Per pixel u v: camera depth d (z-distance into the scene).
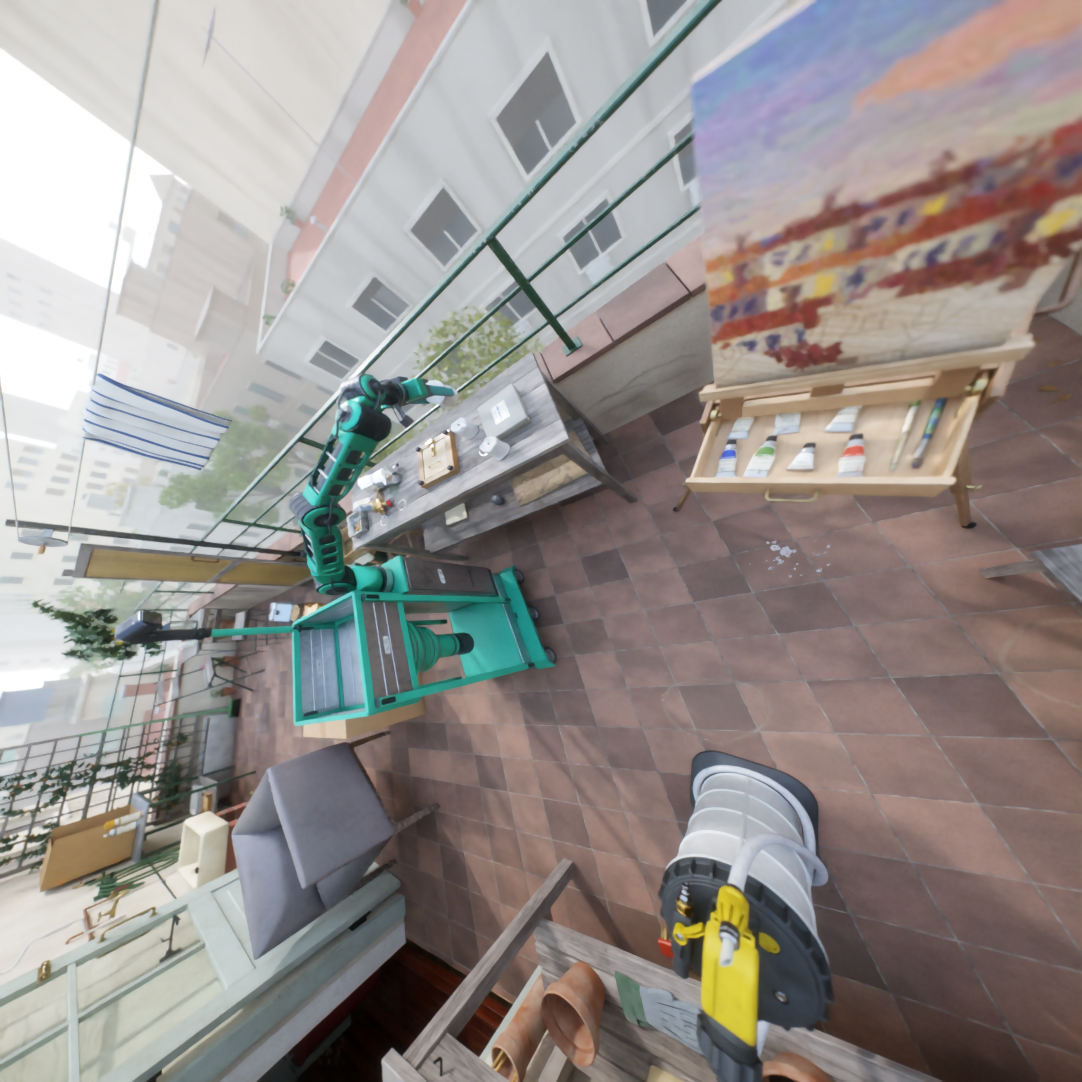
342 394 0.656
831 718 1.034
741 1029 0.532
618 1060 0.969
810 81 0.270
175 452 1.194
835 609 1.076
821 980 0.568
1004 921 0.794
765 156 0.315
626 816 1.322
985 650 0.886
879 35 0.243
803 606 1.125
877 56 0.251
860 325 0.424
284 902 1.624
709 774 1.144
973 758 0.865
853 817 0.967
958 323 0.391
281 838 1.829
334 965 1.599
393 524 1.446
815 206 0.336
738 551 1.269
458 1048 0.811
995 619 0.886
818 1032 0.768
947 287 0.364
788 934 0.600
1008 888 0.800
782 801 1.007
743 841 0.787
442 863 1.815
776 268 0.395
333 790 1.759
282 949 1.580
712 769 1.141
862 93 0.268
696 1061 0.870
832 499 1.133
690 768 1.226
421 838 1.940
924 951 0.852
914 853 0.891
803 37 0.253
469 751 1.854
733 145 0.315
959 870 0.846
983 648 0.889
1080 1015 0.720
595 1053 0.886
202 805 3.282
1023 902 0.785
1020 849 0.800
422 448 1.371
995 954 0.793
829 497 1.139
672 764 1.262
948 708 0.904
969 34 0.233
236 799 3.643
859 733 0.993
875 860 0.928
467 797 1.801
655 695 1.344
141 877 2.445
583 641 1.575
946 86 0.254
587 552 1.654
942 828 0.872
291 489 1.955
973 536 0.936
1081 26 0.219
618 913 1.274
